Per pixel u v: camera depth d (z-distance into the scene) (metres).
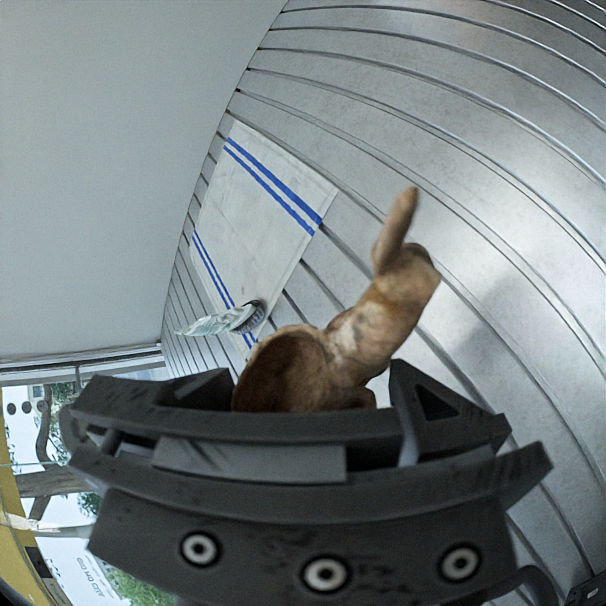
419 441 0.068
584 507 0.100
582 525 0.091
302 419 0.053
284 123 0.376
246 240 0.456
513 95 0.155
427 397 0.088
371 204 0.286
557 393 0.156
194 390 0.078
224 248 0.513
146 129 0.441
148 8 0.232
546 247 0.164
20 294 0.447
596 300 0.132
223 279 0.521
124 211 0.542
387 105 0.259
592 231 0.130
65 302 0.573
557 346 0.160
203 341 0.615
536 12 0.086
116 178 0.475
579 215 0.138
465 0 0.142
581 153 0.123
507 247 0.199
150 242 0.648
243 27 0.371
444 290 0.236
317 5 0.300
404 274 0.072
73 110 0.302
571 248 0.147
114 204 0.513
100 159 0.419
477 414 0.071
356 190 0.297
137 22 0.245
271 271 0.412
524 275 0.182
